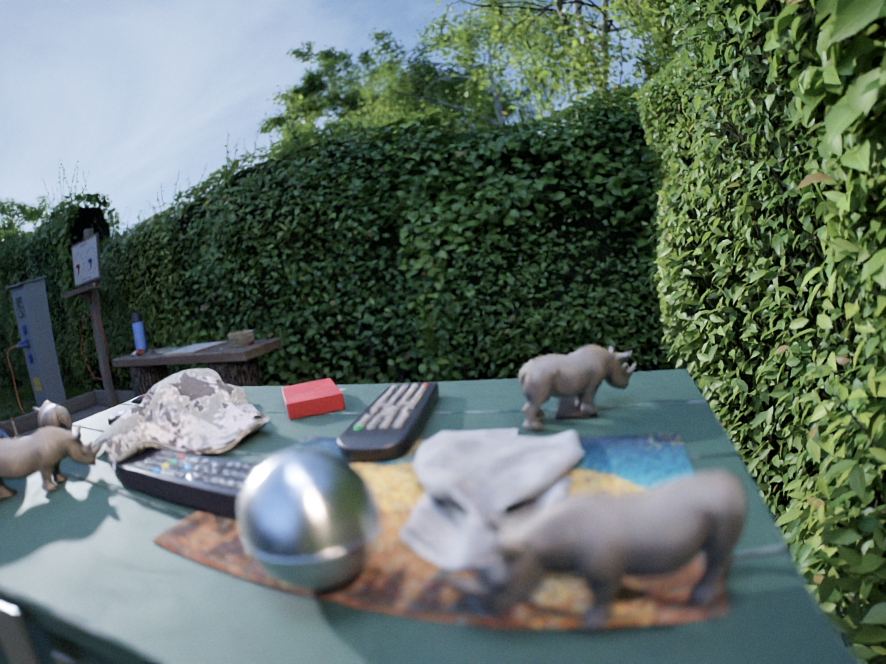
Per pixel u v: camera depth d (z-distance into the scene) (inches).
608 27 215.20
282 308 105.52
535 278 95.28
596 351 16.76
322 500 7.54
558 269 91.18
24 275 158.01
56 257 142.69
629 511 6.46
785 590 6.00
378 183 98.03
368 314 100.88
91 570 8.14
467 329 93.91
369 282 98.55
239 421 19.06
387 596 8.10
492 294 95.15
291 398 20.78
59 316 151.00
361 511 7.97
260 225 98.83
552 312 88.98
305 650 6.52
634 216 86.59
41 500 11.68
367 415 17.17
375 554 9.58
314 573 7.30
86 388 142.94
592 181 83.02
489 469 12.20
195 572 8.66
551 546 6.49
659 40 126.54
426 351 99.44
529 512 10.58
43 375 110.99
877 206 16.88
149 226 124.24
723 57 28.22
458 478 10.55
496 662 6.16
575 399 18.45
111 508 11.42
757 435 34.57
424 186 92.47
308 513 7.34
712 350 39.63
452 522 10.53
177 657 5.89
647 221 88.96
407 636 6.97
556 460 12.16
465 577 8.56
